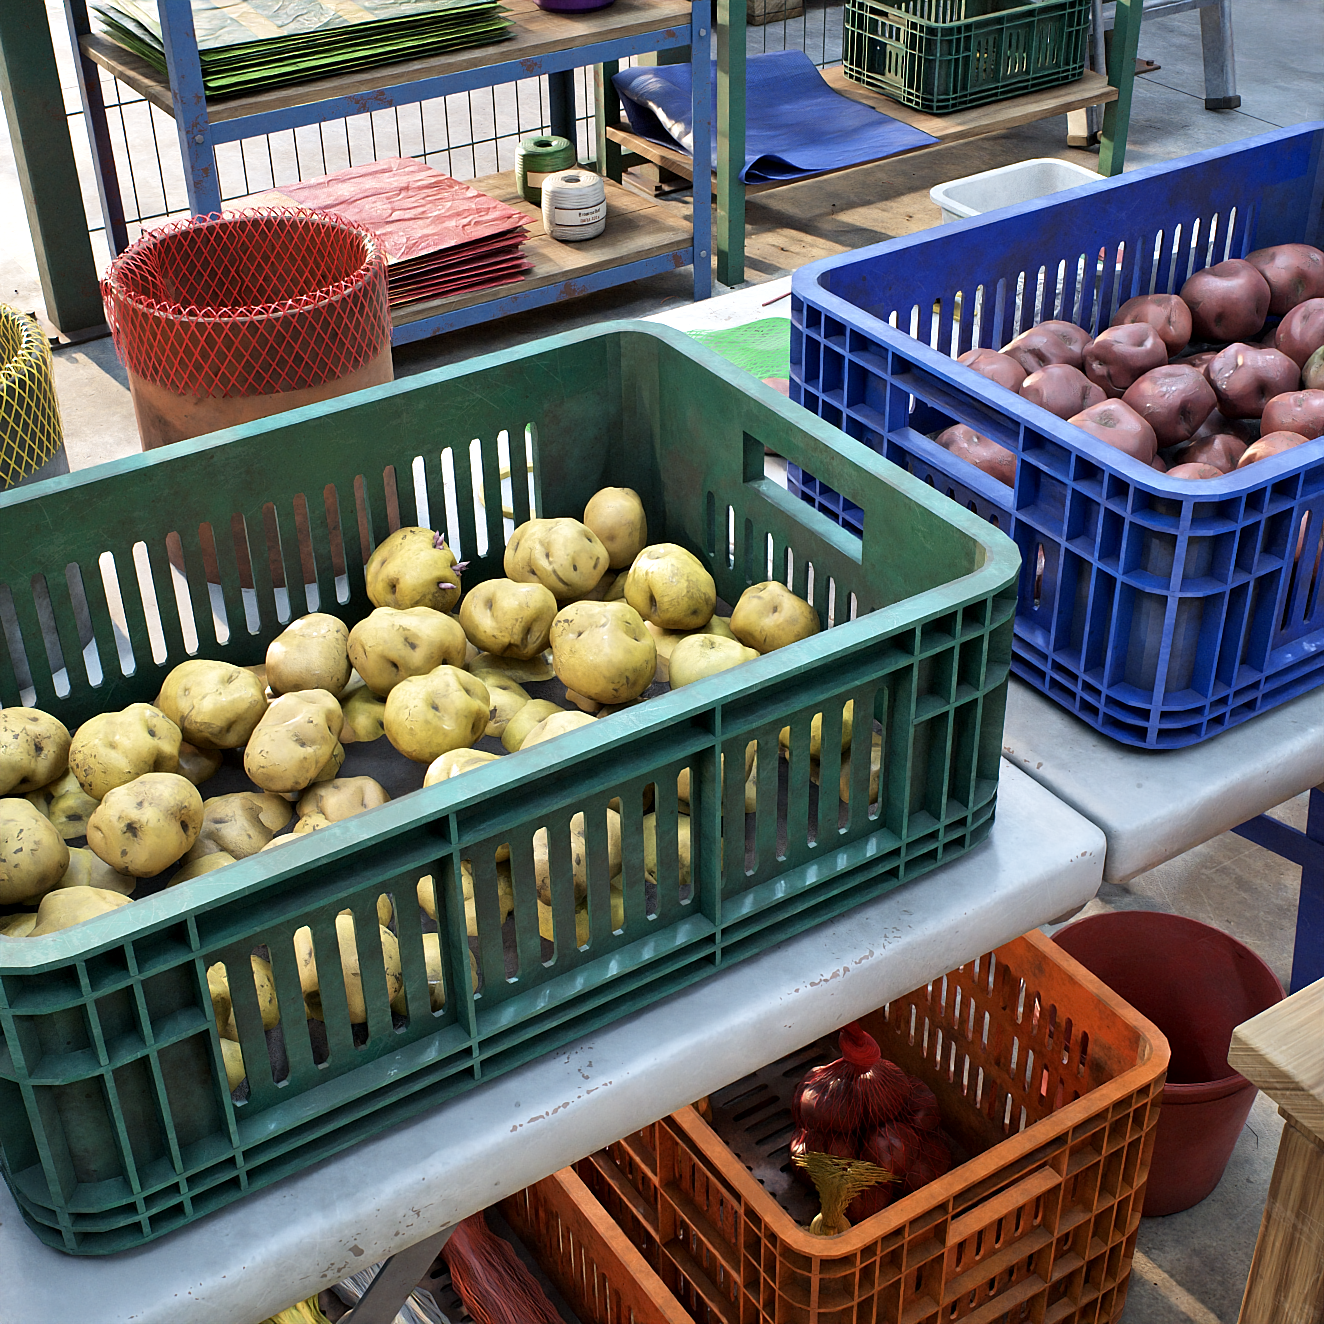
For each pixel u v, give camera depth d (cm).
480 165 398.3
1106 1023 153.0
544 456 116.5
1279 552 103.6
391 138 412.7
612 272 327.7
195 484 104.2
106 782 95.0
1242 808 108.2
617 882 93.6
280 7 292.7
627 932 89.8
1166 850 105.8
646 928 90.4
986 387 108.1
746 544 113.6
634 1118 90.4
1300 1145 95.0
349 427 107.9
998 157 397.4
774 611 105.6
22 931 90.2
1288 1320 100.4
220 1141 80.7
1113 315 153.1
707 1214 147.6
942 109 364.1
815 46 461.5
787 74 375.7
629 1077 89.0
